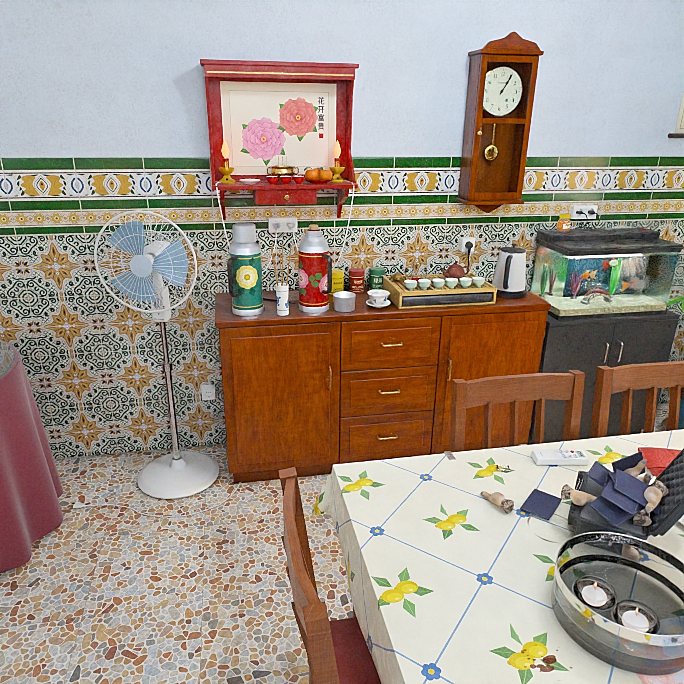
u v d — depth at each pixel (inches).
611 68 106.96
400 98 101.72
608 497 46.54
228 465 102.83
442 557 47.98
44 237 98.58
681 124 113.53
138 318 106.84
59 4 87.22
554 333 108.87
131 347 108.62
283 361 97.13
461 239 112.51
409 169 106.31
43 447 95.44
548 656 39.17
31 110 91.61
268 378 97.76
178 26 91.24
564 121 108.96
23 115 91.65
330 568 86.92
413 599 43.76
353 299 97.37
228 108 96.11
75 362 107.62
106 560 88.02
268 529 95.02
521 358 106.10
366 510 53.65
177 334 109.41
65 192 96.62
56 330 104.77
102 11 88.58
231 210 102.89
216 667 71.09
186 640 74.71
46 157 94.15
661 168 116.02
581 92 107.54
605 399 68.13
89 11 88.26
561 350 110.60
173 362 111.31
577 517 48.65
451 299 100.99
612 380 68.15
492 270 117.16
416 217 109.96
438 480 58.22
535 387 66.50
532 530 51.28
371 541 49.72
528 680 37.53
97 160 95.76
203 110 96.37
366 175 105.20
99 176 96.72
